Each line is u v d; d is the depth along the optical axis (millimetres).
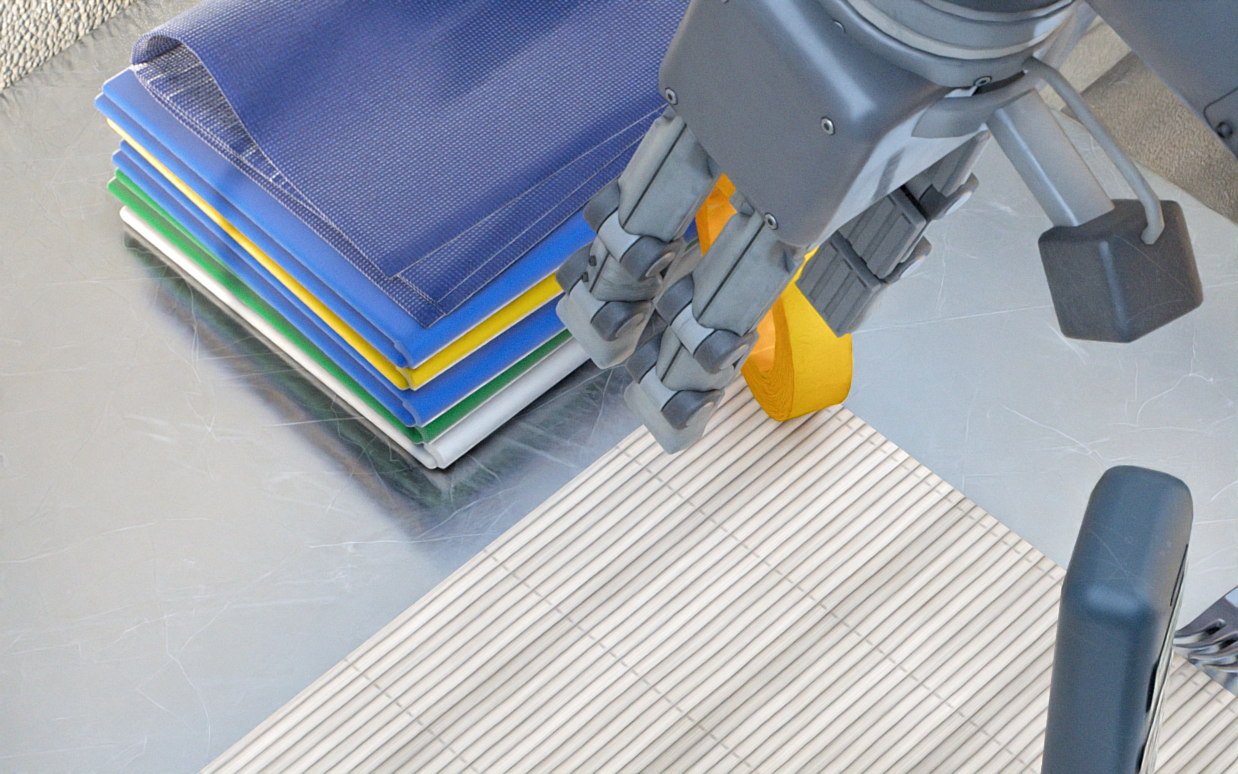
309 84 1001
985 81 640
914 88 635
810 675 949
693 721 940
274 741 937
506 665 952
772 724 939
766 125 653
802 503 986
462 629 959
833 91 631
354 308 974
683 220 719
